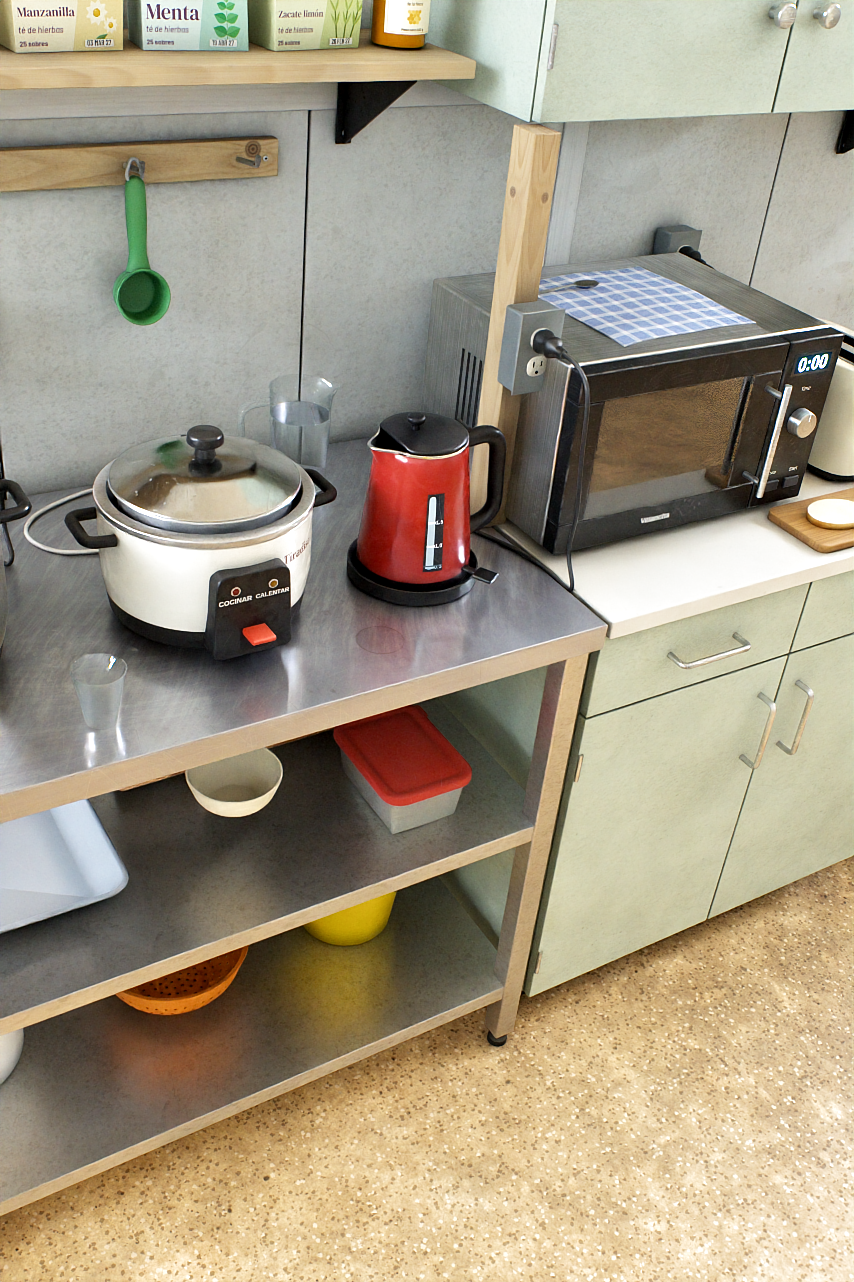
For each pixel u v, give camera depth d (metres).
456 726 2.055
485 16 1.633
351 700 1.505
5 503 1.806
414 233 1.948
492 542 1.838
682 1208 1.951
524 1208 1.927
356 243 1.905
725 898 2.326
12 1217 1.844
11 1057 1.841
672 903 2.231
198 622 1.495
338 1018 1.994
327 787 1.904
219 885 1.719
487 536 1.842
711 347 1.766
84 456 1.860
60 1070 1.872
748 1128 2.080
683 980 2.330
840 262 2.483
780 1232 1.932
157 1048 1.918
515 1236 1.889
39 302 1.704
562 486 1.735
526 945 2.034
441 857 1.802
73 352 1.766
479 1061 2.142
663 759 1.967
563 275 1.961
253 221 1.801
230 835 1.801
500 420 1.774
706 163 2.174
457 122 1.885
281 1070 1.905
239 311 1.865
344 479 1.960
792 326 1.863
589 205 2.093
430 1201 1.923
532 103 1.593
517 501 1.839
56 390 1.783
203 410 1.922
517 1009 2.130
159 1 1.445
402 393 2.100
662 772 1.985
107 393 1.826
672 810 2.062
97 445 1.861
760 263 2.370
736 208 2.265
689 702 1.919
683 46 1.642
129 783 1.393
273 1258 1.828
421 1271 1.832
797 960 2.396
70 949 1.605
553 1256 1.868
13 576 1.651
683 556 1.854
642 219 2.167
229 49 1.507
